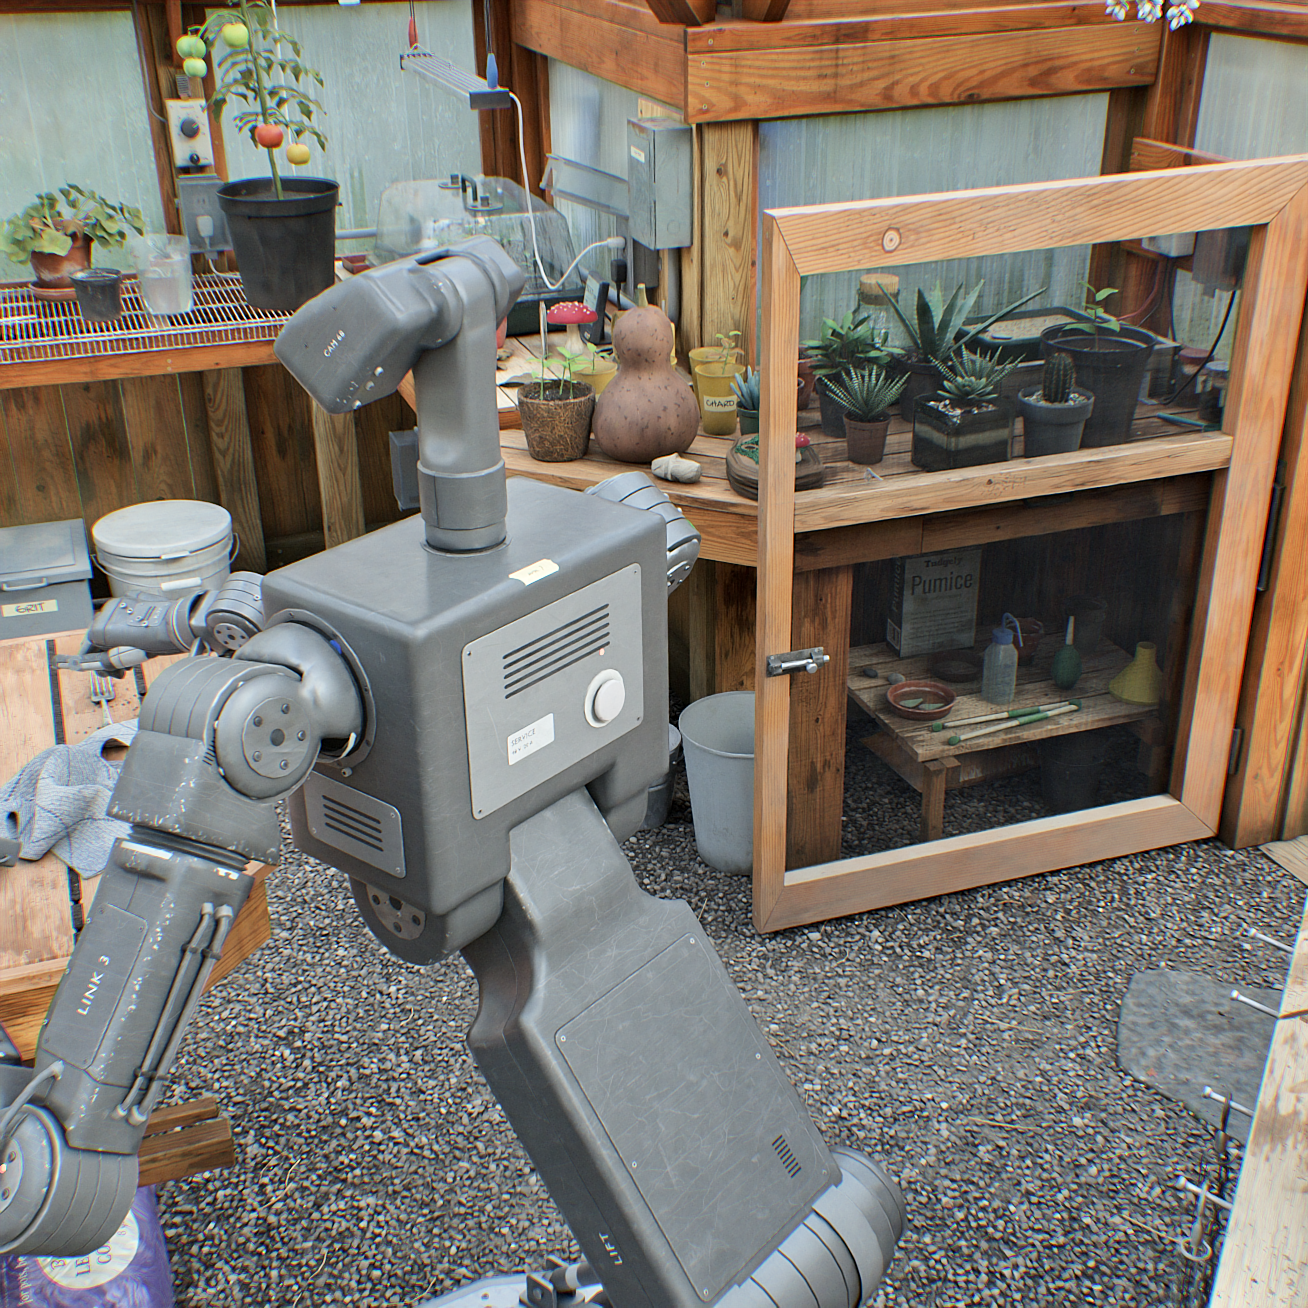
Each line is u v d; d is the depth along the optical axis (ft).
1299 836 10.540
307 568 4.123
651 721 4.610
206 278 13.064
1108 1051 8.791
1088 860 10.204
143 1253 7.231
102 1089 3.662
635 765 4.607
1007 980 9.321
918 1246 7.621
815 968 9.438
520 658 4.093
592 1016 4.389
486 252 4.098
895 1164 8.071
